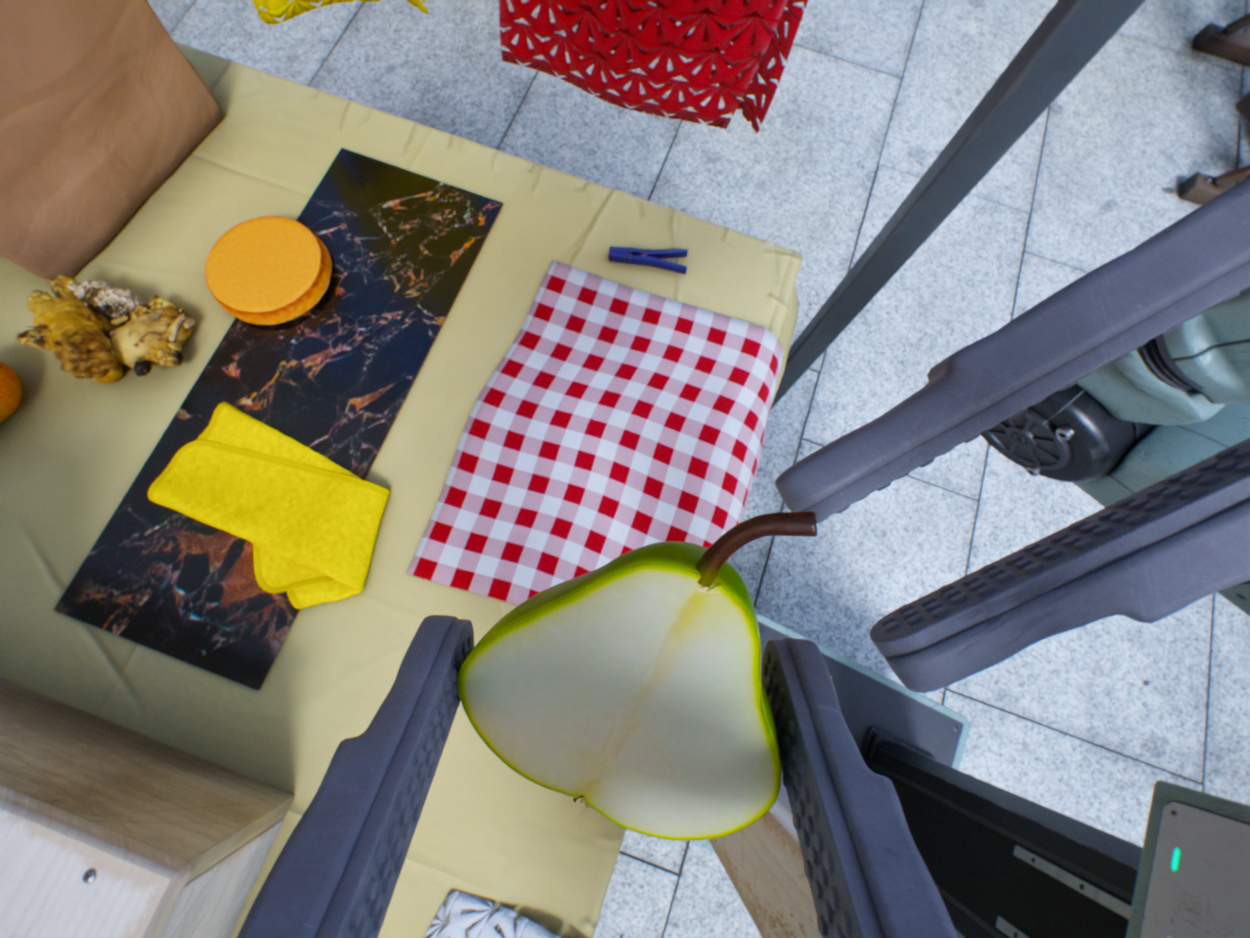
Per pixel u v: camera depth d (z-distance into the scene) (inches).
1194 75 69.85
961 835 27.62
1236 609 51.97
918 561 51.75
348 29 65.27
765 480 53.10
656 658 4.18
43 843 10.27
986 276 60.40
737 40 14.90
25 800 10.70
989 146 15.11
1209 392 9.32
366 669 16.05
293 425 17.76
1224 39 69.09
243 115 20.95
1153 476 11.58
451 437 18.01
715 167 62.54
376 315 18.92
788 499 4.23
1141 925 12.73
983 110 14.70
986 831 26.37
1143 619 3.47
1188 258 3.39
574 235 20.24
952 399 3.78
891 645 3.98
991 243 61.58
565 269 19.80
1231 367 8.82
